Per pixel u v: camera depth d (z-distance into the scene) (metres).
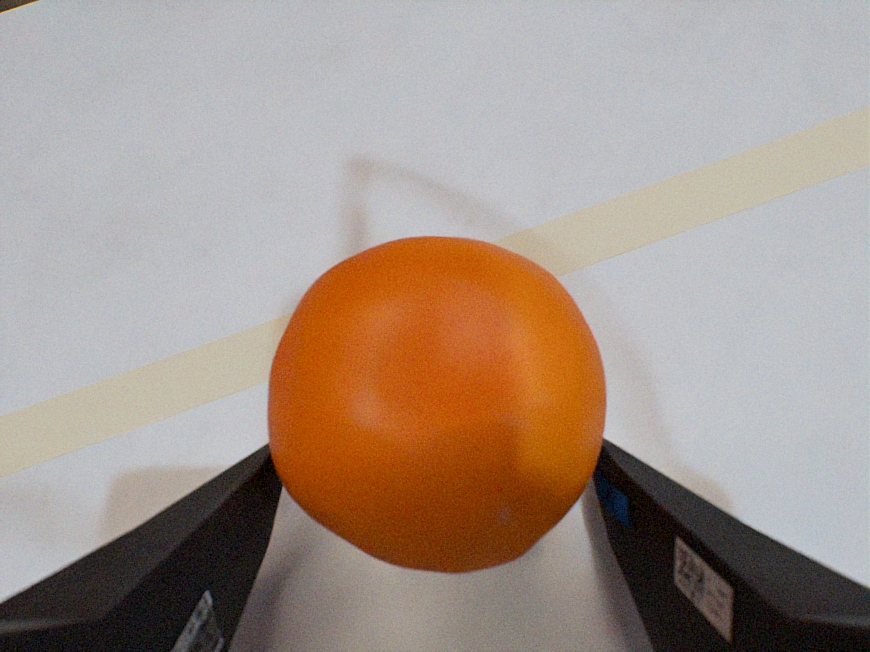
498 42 0.191
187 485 0.142
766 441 0.130
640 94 0.175
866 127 0.160
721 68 0.175
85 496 0.144
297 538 0.133
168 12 0.218
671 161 0.163
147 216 0.179
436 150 0.176
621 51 0.183
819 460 0.127
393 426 0.091
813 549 0.120
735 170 0.159
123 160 0.190
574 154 0.169
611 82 0.178
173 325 0.161
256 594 0.129
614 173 0.164
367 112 0.185
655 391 0.137
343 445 0.092
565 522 0.128
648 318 0.145
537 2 0.196
